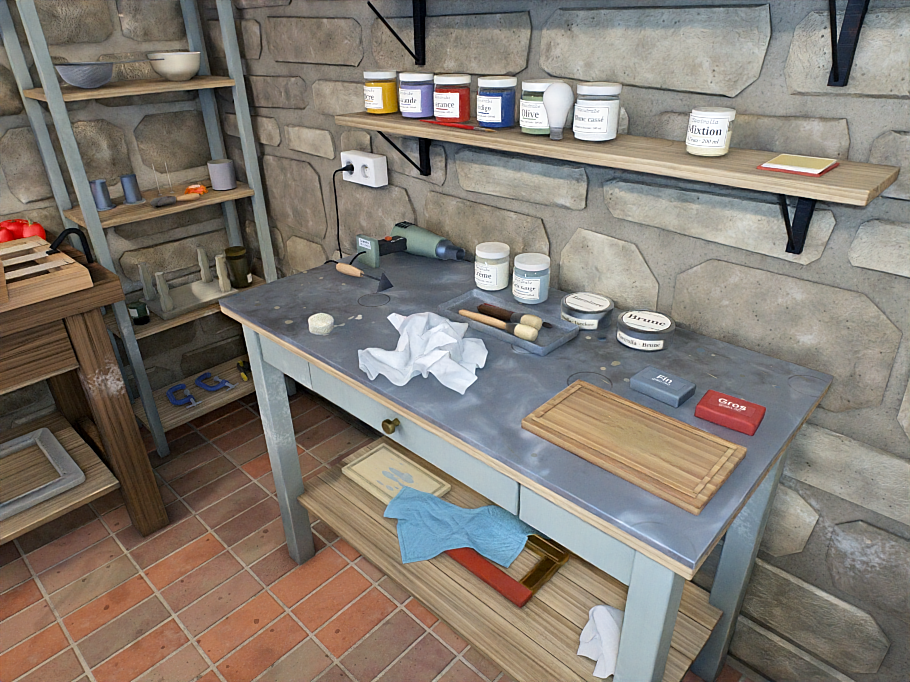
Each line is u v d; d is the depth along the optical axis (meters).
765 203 1.121
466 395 1.089
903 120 0.949
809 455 1.232
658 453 0.909
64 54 1.981
